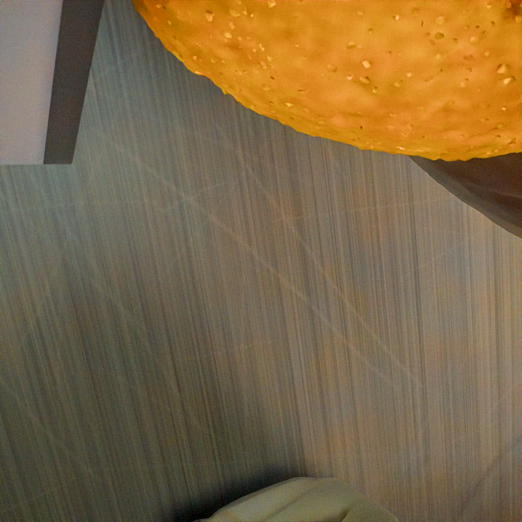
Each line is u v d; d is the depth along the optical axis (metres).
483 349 0.251
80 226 0.186
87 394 0.198
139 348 0.201
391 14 0.050
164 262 0.198
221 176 0.198
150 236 0.194
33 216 0.181
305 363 0.224
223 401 0.216
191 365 0.209
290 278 0.214
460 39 0.050
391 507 0.253
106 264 0.192
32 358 0.190
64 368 0.194
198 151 0.194
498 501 0.275
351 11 0.050
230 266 0.206
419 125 0.057
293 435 0.228
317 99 0.057
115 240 0.191
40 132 0.054
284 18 0.052
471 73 0.052
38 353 0.190
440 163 0.145
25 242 0.182
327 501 0.220
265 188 0.204
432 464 0.255
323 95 0.056
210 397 0.213
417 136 0.058
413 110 0.055
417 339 0.239
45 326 0.189
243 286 0.209
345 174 0.213
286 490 0.223
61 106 0.051
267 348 0.217
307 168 0.208
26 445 0.195
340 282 0.221
